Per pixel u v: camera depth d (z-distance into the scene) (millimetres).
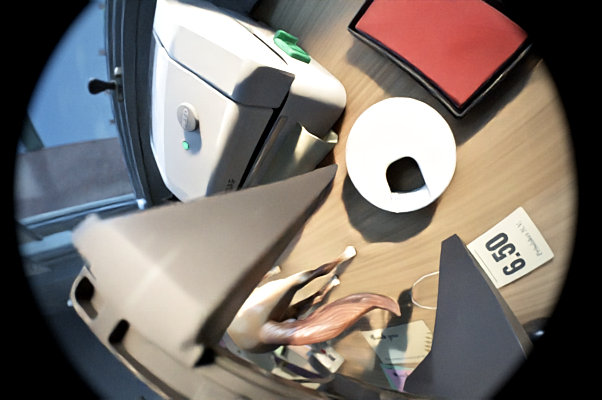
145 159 388
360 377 195
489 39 51
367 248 159
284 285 125
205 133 106
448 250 74
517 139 63
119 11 158
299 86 99
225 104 88
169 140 127
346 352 207
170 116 110
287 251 255
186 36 69
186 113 98
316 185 55
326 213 188
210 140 108
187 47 73
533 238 60
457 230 100
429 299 120
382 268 150
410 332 134
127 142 400
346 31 123
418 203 101
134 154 327
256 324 100
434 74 81
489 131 75
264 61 73
